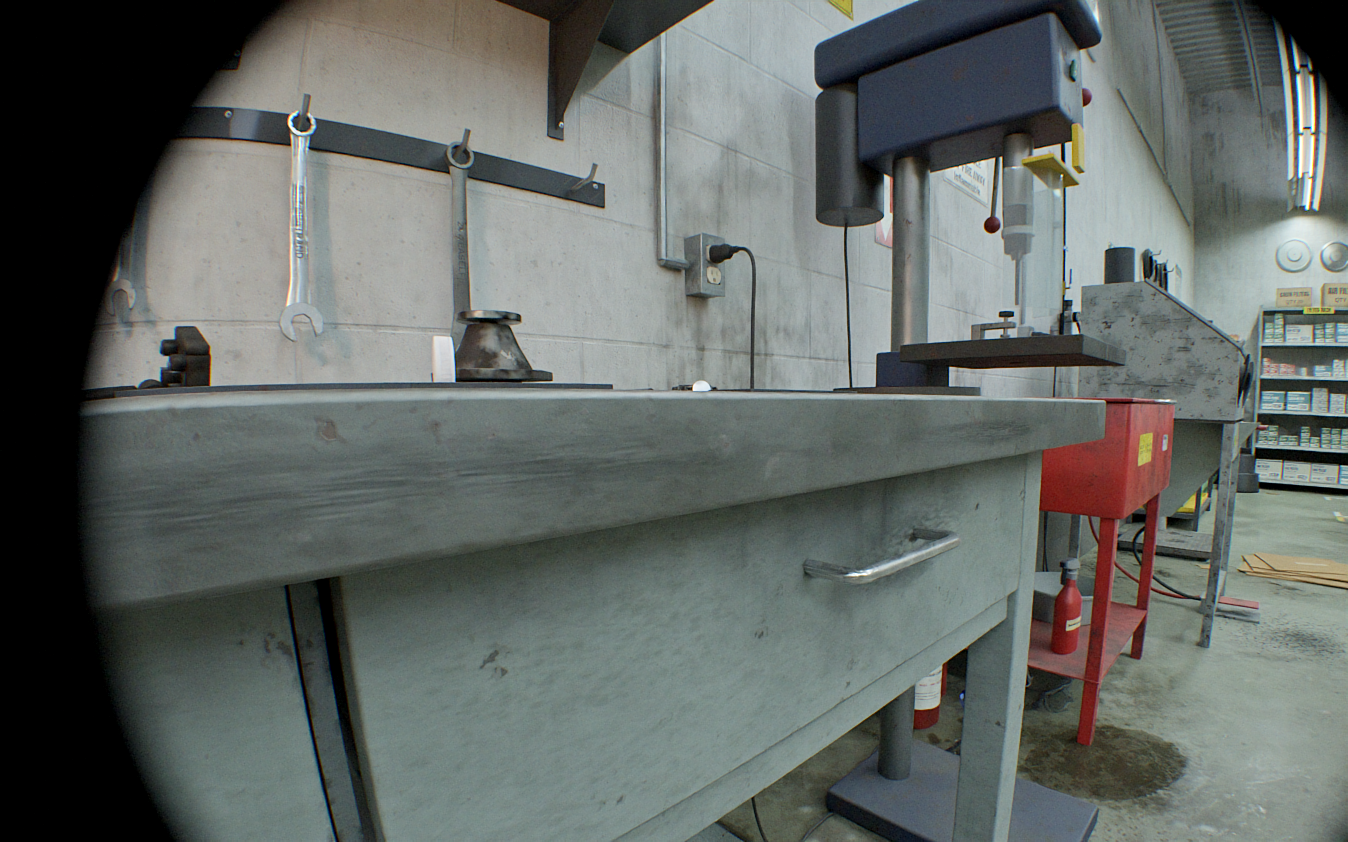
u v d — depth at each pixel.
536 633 0.209
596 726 0.231
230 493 0.103
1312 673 1.810
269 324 0.645
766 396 0.214
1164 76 4.940
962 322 1.982
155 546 0.094
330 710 0.179
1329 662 1.876
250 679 0.145
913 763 1.388
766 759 0.329
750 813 1.288
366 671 0.168
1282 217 5.940
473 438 0.139
